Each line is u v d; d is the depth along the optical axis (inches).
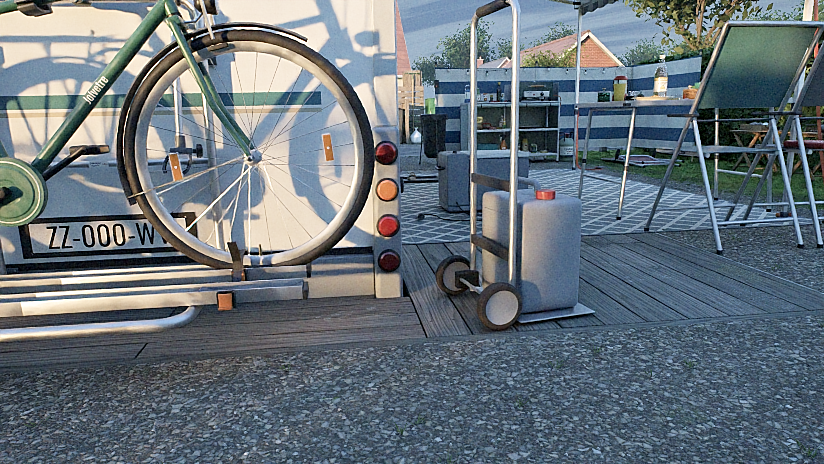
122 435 46.85
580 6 235.79
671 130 288.35
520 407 50.01
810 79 103.92
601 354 60.56
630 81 319.93
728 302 76.09
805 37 99.87
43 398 53.41
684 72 277.10
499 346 63.18
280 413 49.82
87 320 74.27
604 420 47.63
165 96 73.76
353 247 81.01
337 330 69.01
